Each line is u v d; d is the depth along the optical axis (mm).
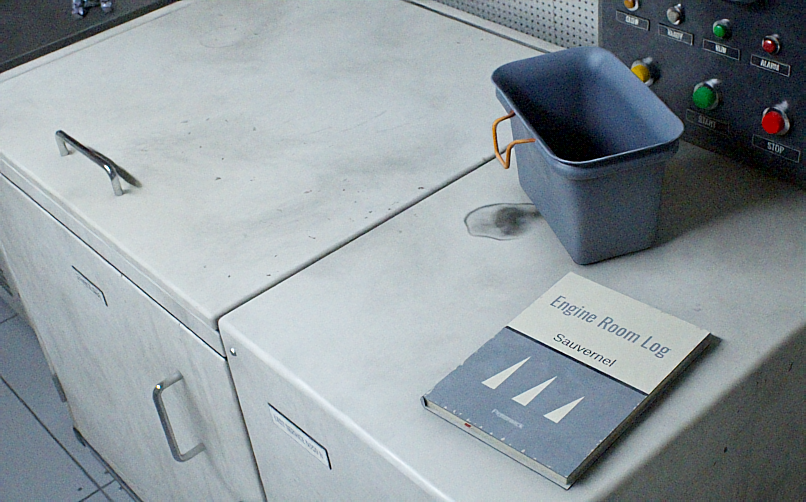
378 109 1377
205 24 1645
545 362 950
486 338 1007
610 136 1138
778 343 962
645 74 1211
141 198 1267
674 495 933
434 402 925
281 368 1006
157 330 1241
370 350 1011
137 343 1334
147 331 1275
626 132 1097
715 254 1070
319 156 1300
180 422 1355
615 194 1025
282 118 1385
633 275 1058
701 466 946
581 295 1017
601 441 870
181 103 1448
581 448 866
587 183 1004
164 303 1175
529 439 880
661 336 961
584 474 865
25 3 1897
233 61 1533
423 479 880
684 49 1170
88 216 1249
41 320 1707
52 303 1590
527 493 856
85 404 1755
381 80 1439
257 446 1163
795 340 972
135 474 1714
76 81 1535
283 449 1101
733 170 1184
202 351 1149
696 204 1141
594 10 1431
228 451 1253
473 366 956
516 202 1179
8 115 1473
